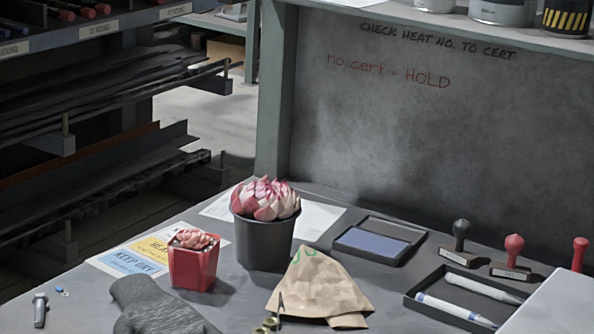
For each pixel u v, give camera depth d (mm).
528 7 1312
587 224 1480
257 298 1334
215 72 3596
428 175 1607
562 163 1475
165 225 1534
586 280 1221
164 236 1491
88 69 3465
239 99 5040
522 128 1494
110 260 1406
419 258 1482
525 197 1524
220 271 1401
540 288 1193
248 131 4582
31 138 2948
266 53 1663
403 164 1627
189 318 1230
